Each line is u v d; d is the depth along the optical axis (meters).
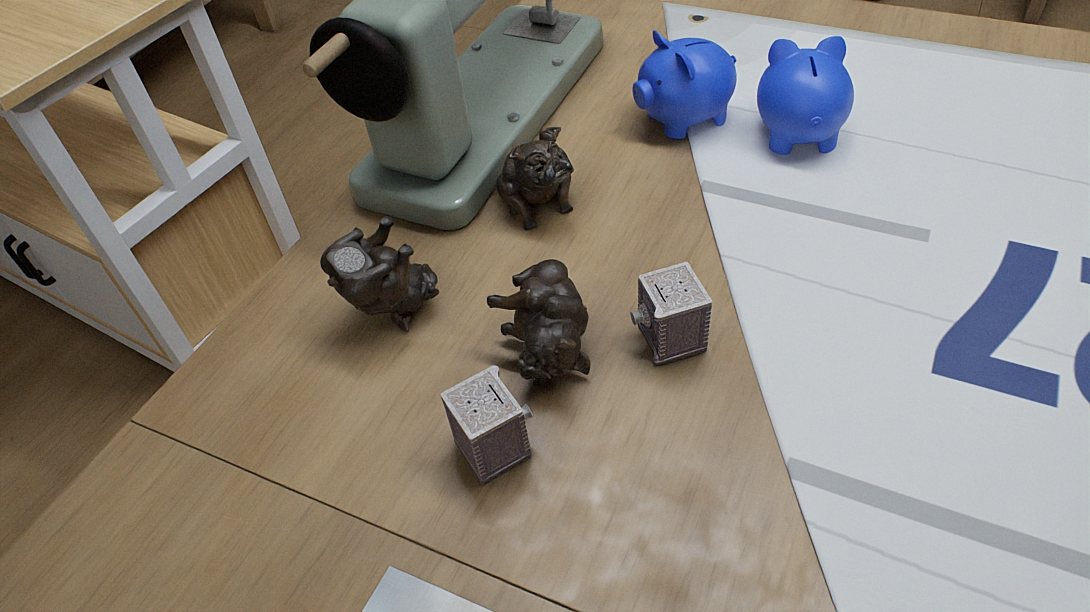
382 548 0.760
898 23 1.305
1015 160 1.059
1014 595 0.686
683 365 0.877
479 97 1.173
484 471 0.780
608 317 0.931
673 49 1.089
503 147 1.091
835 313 0.908
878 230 0.991
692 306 0.823
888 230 0.990
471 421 0.749
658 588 0.714
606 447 0.815
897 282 0.932
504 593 0.722
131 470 0.840
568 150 1.147
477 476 0.804
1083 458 0.766
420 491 0.798
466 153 1.086
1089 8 2.431
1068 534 0.718
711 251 0.990
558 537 0.754
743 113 1.173
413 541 0.764
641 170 1.105
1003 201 1.009
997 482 0.756
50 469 1.597
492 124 1.126
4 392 1.740
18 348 1.825
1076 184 1.020
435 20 0.917
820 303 0.920
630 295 0.951
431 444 0.833
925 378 0.841
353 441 0.843
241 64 2.589
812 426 0.812
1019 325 0.878
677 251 0.995
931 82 1.188
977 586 0.694
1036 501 0.741
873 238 0.983
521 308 0.858
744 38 1.307
